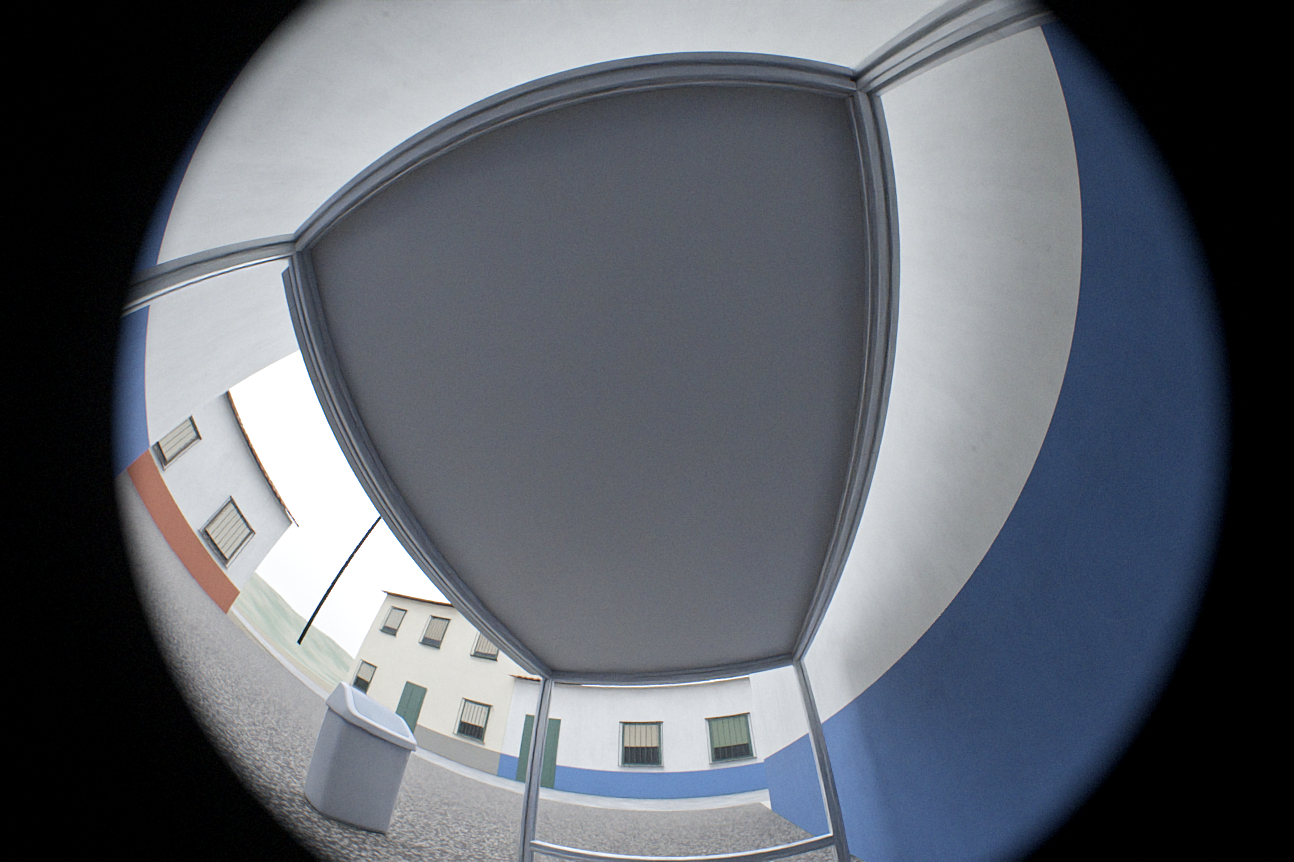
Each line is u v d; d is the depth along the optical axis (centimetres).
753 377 39.1
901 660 45.4
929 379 40.9
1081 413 14.4
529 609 63.5
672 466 44.8
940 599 37.5
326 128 14.5
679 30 23.6
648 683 81.6
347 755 25.1
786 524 51.7
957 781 16.1
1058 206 10.7
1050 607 15.5
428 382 37.1
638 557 54.0
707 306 34.8
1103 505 11.1
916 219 33.8
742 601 62.9
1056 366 17.2
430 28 9.9
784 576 59.3
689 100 23.2
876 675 53.9
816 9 15.5
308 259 24.2
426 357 35.4
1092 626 8.5
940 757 23.2
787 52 27.9
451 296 32.1
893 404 52.2
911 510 48.2
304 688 183.4
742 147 26.1
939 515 40.1
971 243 25.2
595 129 24.5
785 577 59.5
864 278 33.1
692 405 40.6
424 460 43.1
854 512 48.0
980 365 29.4
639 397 39.8
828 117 23.4
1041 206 12.8
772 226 30.5
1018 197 15.2
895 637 49.3
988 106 11.7
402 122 25.7
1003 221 18.8
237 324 43.9
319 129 13.5
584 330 35.5
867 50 21.9
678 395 39.9
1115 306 8.1
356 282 28.7
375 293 30.1
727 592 60.7
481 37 15.7
